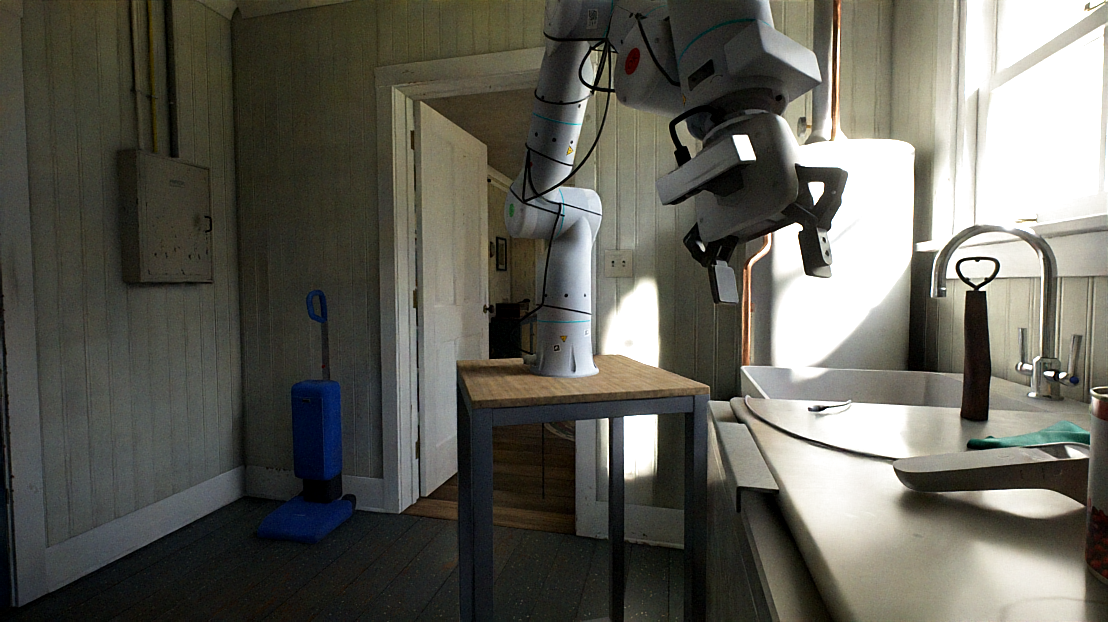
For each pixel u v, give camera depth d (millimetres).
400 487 2428
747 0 481
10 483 1710
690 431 991
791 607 308
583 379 1060
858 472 463
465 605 1329
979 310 630
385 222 2370
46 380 1814
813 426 611
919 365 1629
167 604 1743
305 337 2528
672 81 549
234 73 2566
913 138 1678
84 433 1933
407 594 1793
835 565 311
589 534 2190
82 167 1921
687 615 1013
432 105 3996
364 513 2430
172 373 2273
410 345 2481
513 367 1216
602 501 2188
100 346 1985
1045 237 1057
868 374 1334
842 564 312
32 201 1771
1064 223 956
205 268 2320
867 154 1405
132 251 2043
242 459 2648
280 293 2554
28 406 1749
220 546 2129
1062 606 271
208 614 1689
